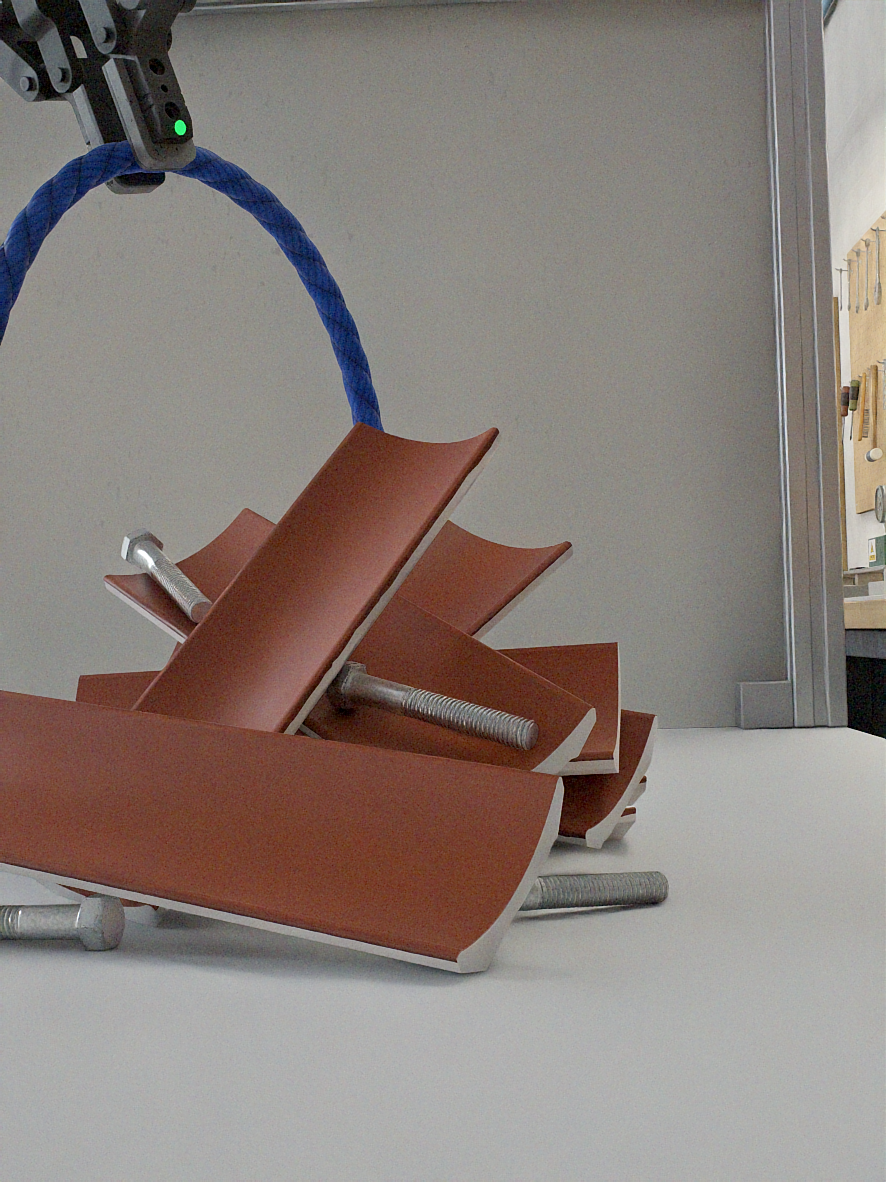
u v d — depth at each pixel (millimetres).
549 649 580
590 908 482
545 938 438
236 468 1310
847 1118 272
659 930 444
